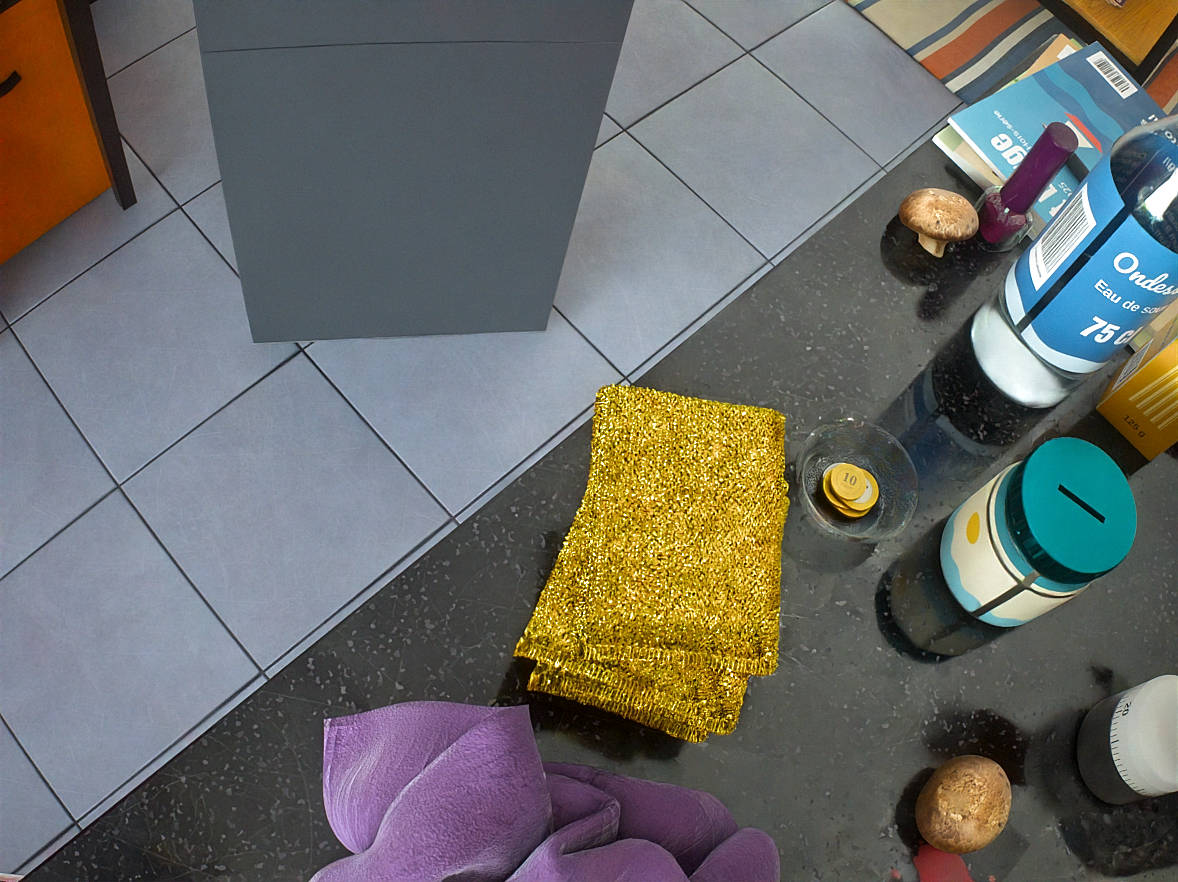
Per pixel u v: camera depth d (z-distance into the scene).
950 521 0.548
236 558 1.407
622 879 0.408
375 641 0.490
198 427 1.480
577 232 1.712
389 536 1.455
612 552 0.420
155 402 1.483
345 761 0.457
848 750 0.499
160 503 1.422
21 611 1.321
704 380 0.576
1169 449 0.607
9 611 1.318
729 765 0.489
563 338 1.626
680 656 0.413
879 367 0.596
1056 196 0.657
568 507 0.534
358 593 1.416
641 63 1.896
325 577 1.417
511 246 1.392
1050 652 0.537
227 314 1.560
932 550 0.553
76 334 1.508
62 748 1.254
